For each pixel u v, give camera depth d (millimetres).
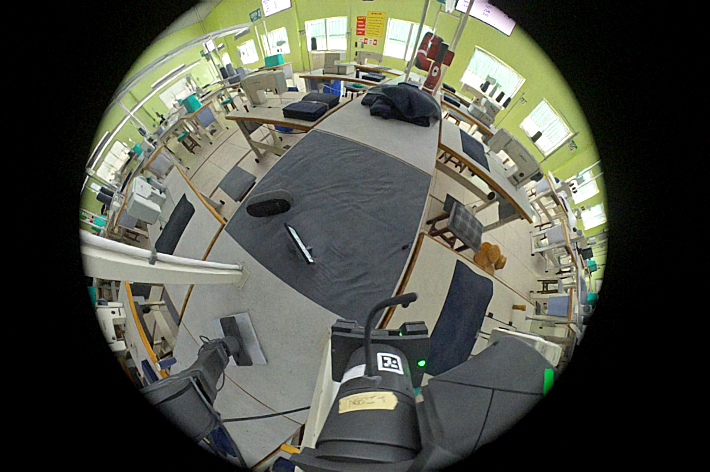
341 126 643
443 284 376
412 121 685
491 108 760
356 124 654
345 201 475
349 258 408
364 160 547
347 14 1284
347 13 1252
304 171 521
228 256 394
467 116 961
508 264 1076
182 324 267
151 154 825
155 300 746
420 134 655
